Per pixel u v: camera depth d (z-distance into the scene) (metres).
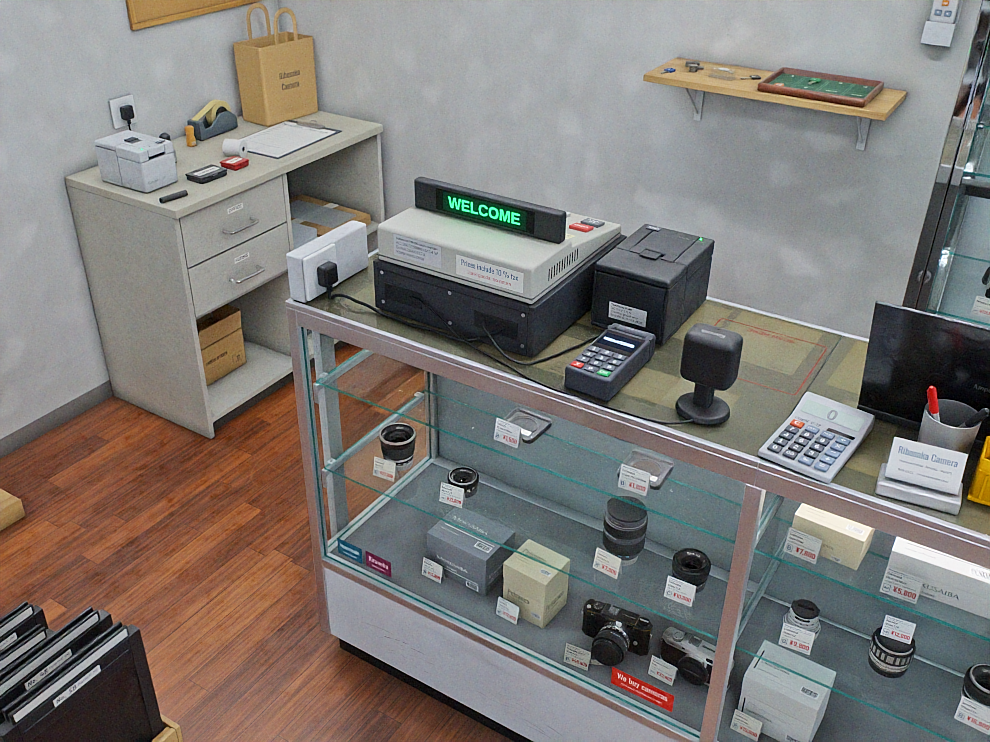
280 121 3.245
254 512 2.701
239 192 2.782
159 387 3.023
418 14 3.037
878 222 2.551
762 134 2.615
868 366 1.423
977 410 1.374
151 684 1.004
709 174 2.746
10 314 2.793
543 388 1.552
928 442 1.342
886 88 2.395
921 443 1.310
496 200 1.655
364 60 3.229
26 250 2.778
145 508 2.712
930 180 2.437
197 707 2.139
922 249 2.076
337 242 1.820
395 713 2.129
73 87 2.758
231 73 3.236
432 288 1.676
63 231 2.863
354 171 3.389
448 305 1.673
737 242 2.790
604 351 1.560
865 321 2.687
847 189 2.557
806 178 2.603
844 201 2.575
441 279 1.662
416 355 1.675
